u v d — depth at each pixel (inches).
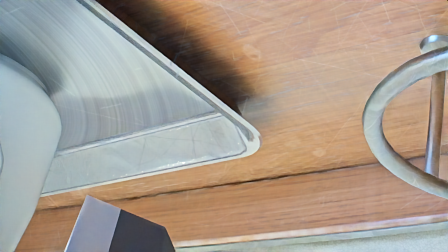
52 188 23.46
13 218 17.92
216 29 16.84
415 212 19.04
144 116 20.14
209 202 23.01
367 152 20.18
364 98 18.12
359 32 16.11
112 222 2.57
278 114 19.34
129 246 2.50
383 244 20.13
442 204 18.73
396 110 18.31
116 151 21.74
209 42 17.28
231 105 18.67
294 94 18.46
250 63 17.70
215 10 16.29
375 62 16.88
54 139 19.43
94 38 17.53
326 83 17.86
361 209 19.96
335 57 16.97
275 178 22.13
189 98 19.02
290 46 16.91
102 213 2.59
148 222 2.67
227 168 22.25
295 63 17.41
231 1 15.95
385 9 15.36
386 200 19.68
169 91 18.91
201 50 17.59
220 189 23.03
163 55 16.47
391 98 12.12
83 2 15.29
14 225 18.02
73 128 21.39
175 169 20.80
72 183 22.90
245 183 22.64
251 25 16.52
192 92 18.77
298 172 21.73
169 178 23.45
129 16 16.95
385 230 19.44
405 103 18.01
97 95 19.65
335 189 20.74
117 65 18.32
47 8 16.85
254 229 21.57
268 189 22.02
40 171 18.82
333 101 18.44
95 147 22.12
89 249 2.39
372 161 20.53
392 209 19.45
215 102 17.60
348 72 17.36
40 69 19.05
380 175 20.17
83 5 15.39
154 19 16.89
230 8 16.15
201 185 23.48
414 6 15.13
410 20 15.51
